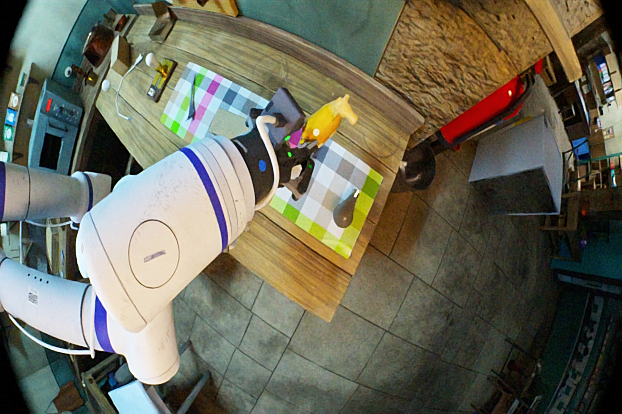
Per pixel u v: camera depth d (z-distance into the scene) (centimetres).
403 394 138.5
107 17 53.4
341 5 33.6
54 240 50.0
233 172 16.7
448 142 60.5
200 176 14.3
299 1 37.6
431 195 143.9
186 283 14.2
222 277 142.2
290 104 17.8
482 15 16.0
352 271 57.1
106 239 7.7
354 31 38.8
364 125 58.3
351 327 141.0
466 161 144.8
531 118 73.2
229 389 138.8
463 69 27.8
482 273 141.7
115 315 7.4
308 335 140.8
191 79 59.0
